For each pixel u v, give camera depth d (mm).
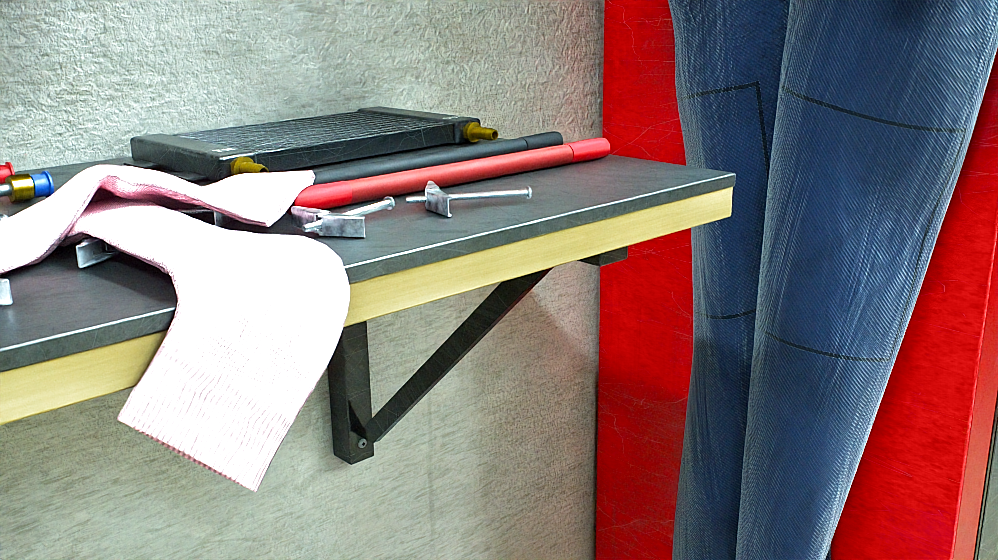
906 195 853
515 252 565
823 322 883
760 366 932
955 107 818
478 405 1149
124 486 867
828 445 916
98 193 578
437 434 1114
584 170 716
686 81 943
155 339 426
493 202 618
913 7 770
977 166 867
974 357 905
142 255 458
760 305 925
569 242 595
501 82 1069
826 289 873
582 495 1320
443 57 1008
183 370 424
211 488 928
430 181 619
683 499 1067
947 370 927
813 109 838
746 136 906
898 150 832
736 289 949
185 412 425
